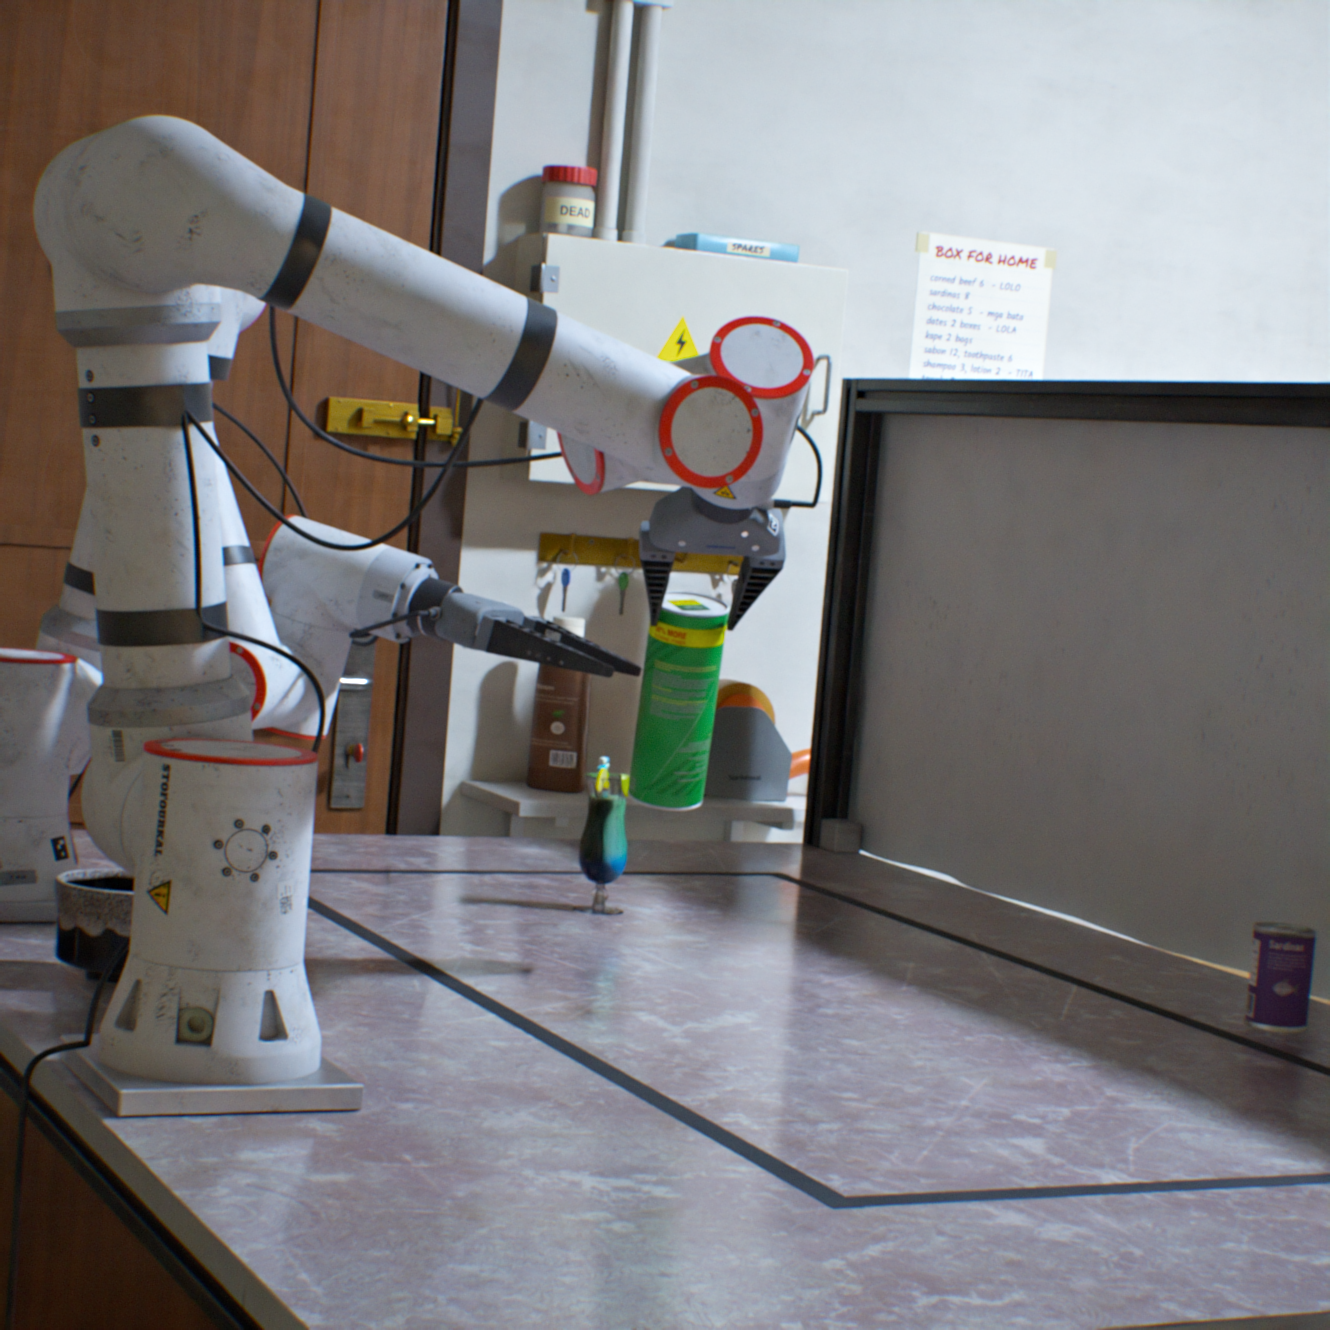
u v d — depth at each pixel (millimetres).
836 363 3522
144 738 1926
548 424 1916
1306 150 3922
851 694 3356
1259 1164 1894
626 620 3530
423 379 3378
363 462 3357
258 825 1811
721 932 2675
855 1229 1644
